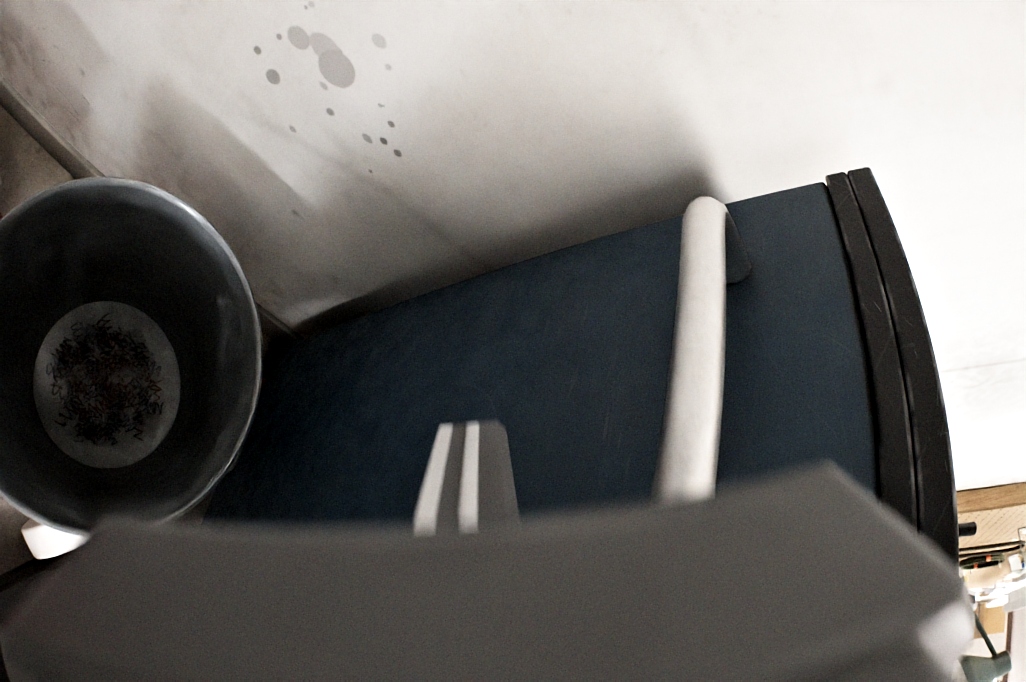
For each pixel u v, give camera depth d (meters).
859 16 0.184
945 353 0.397
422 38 0.286
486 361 0.350
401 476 0.332
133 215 0.354
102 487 0.400
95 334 0.521
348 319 0.703
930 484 0.130
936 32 0.164
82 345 0.497
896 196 0.280
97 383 0.510
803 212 0.247
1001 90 0.166
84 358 0.495
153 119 0.390
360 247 0.533
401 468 0.338
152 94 0.355
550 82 0.302
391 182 0.429
